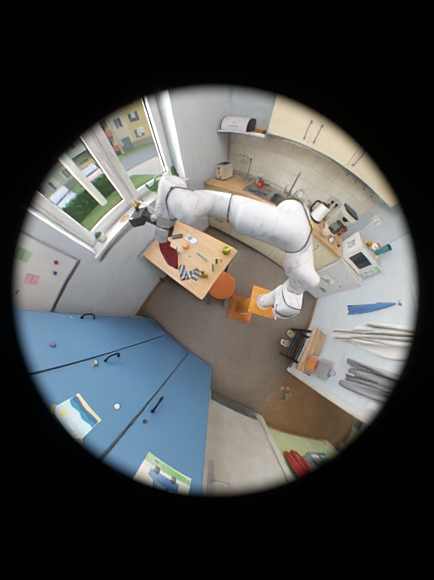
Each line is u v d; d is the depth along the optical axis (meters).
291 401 1.055
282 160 0.668
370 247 0.515
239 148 0.761
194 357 1.185
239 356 1.308
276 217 0.153
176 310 1.481
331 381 0.573
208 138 0.569
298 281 0.228
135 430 0.192
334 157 0.291
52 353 0.164
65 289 0.416
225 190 0.985
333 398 0.448
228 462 0.307
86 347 0.330
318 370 0.675
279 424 0.940
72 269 0.418
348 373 0.474
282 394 1.107
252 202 0.160
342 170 0.383
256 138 0.582
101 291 0.735
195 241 0.888
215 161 0.866
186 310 1.481
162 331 1.263
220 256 0.858
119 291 0.948
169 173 0.714
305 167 0.593
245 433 0.622
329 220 0.762
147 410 0.303
